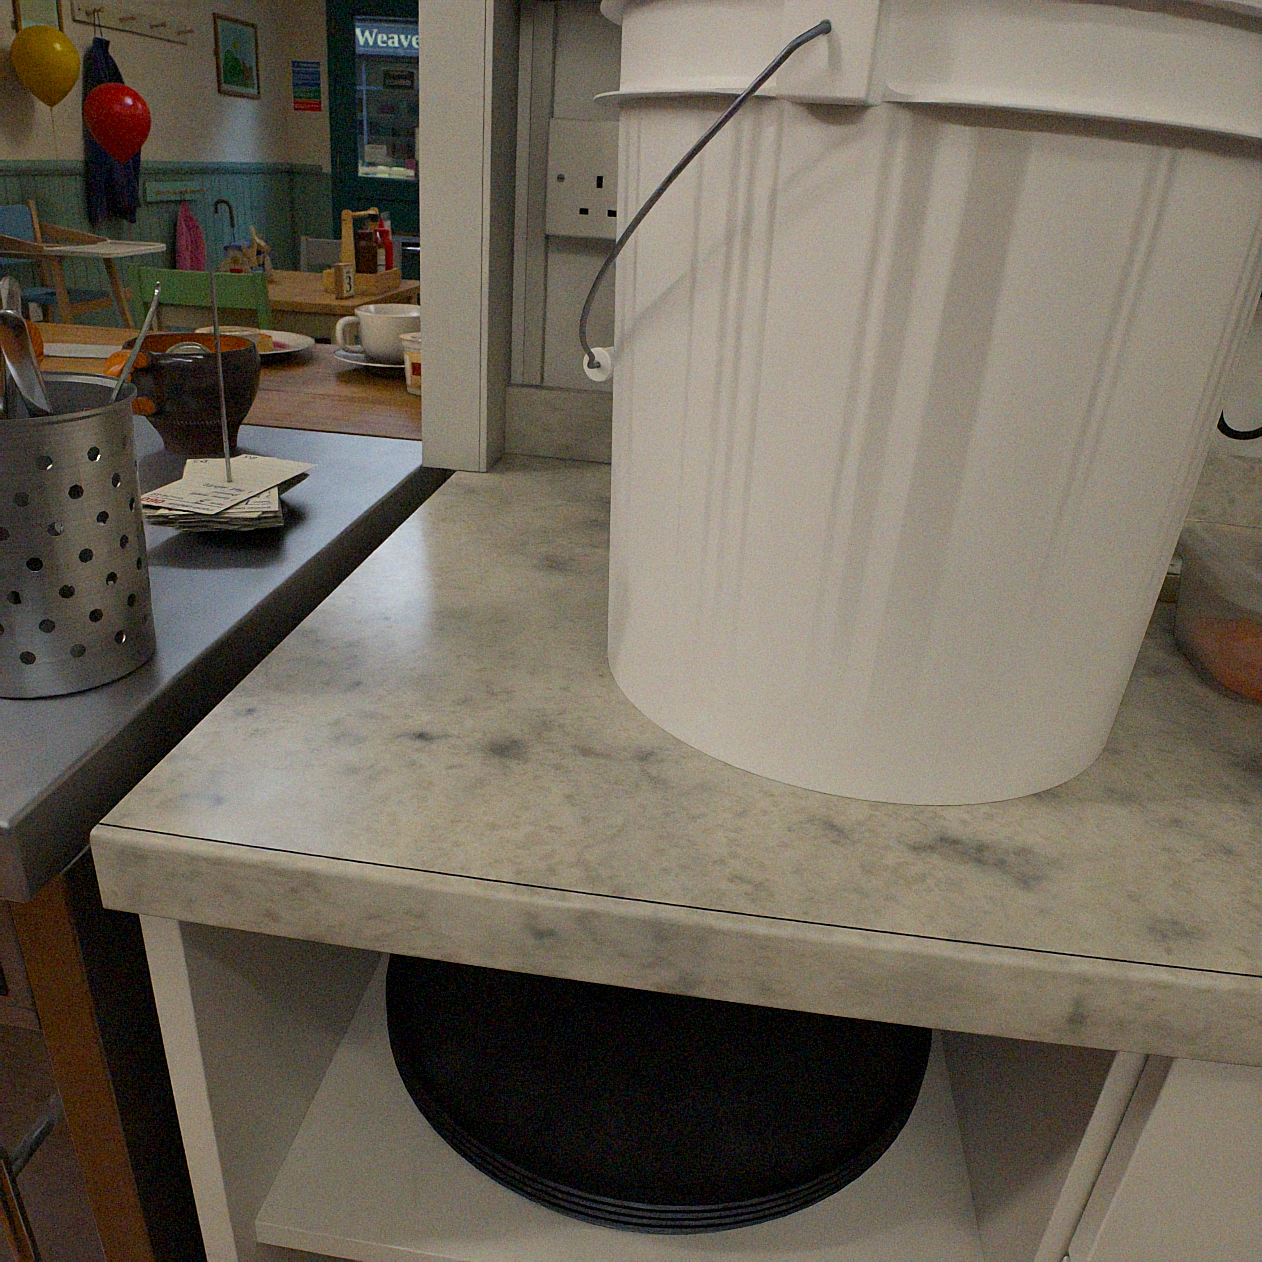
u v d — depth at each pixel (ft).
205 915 1.271
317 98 20.512
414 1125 1.944
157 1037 1.669
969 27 1.006
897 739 1.377
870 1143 1.819
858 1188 1.880
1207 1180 1.341
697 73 1.181
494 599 1.985
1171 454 1.273
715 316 1.262
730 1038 2.105
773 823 1.363
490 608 1.945
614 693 1.668
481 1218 1.777
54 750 1.400
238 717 1.517
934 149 1.061
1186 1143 1.317
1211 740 1.655
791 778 1.445
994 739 1.387
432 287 2.573
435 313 2.599
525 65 2.588
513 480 2.719
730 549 1.361
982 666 1.326
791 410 1.238
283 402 3.366
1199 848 1.370
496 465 2.840
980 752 1.393
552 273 2.795
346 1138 1.905
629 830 1.327
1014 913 1.222
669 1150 1.849
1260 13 1.003
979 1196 1.839
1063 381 1.157
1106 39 0.996
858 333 1.165
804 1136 1.895
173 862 1.241
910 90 1.041
